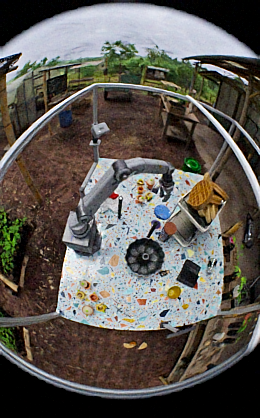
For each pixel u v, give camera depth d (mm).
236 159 3343
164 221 1123
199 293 786
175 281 856
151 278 870
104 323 654
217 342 406
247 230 1765
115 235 1033
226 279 955
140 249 980
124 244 1000
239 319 856
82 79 5903
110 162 1448
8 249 1322
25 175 1465
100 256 937
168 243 1022
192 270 887
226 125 3925
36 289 1266
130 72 12081
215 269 892
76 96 580
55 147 2780
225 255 1198
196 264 924
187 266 908
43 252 1582
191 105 2735
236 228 1325
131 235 1042
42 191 2111
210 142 3562
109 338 1016
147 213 1153
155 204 1206
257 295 682
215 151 3294
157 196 1254
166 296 792
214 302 715
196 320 640
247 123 3068
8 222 1554
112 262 921
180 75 10455
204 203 678
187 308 721
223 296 863
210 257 955
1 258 1216
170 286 835
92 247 875
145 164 562
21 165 1329
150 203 1208
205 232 1084
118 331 1097
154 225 835
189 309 714
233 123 824
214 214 698
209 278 852
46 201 2014
